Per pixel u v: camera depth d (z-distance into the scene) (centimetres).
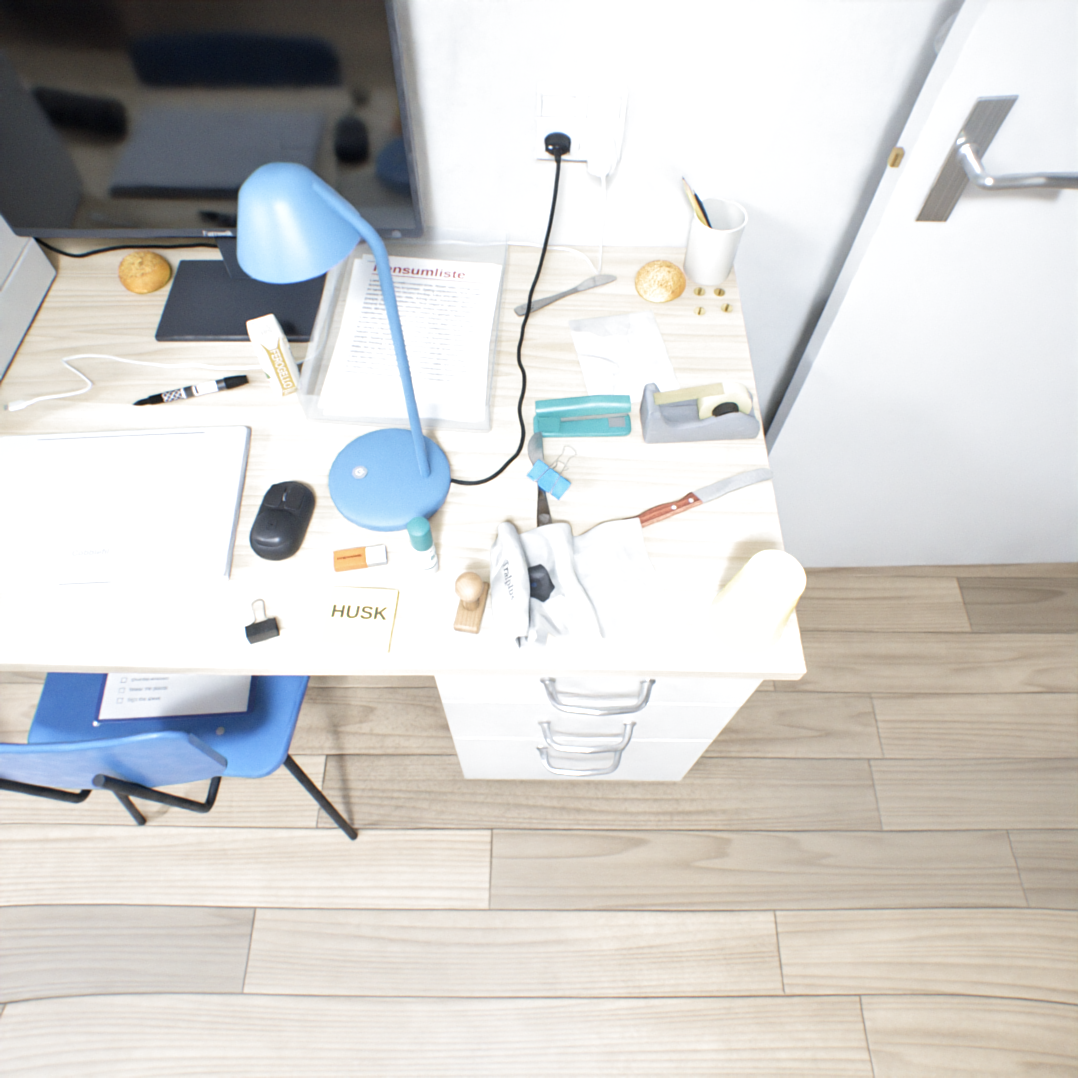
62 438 94.1
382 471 92.3
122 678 110.3
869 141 102.0
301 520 88.2
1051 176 80.7
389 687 157.8
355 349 103.7
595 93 94.4
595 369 103.9
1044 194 89.4
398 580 87.3
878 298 103.0
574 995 130.9
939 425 128.1
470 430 98.4
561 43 91.3
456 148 103.4
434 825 144.3
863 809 147.5
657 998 130.9
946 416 126.0
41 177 90.9
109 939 133.3
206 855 140.7
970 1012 130.8
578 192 109.3
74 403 99.1
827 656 163.1
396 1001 129.8
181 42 77.9
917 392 120.5
